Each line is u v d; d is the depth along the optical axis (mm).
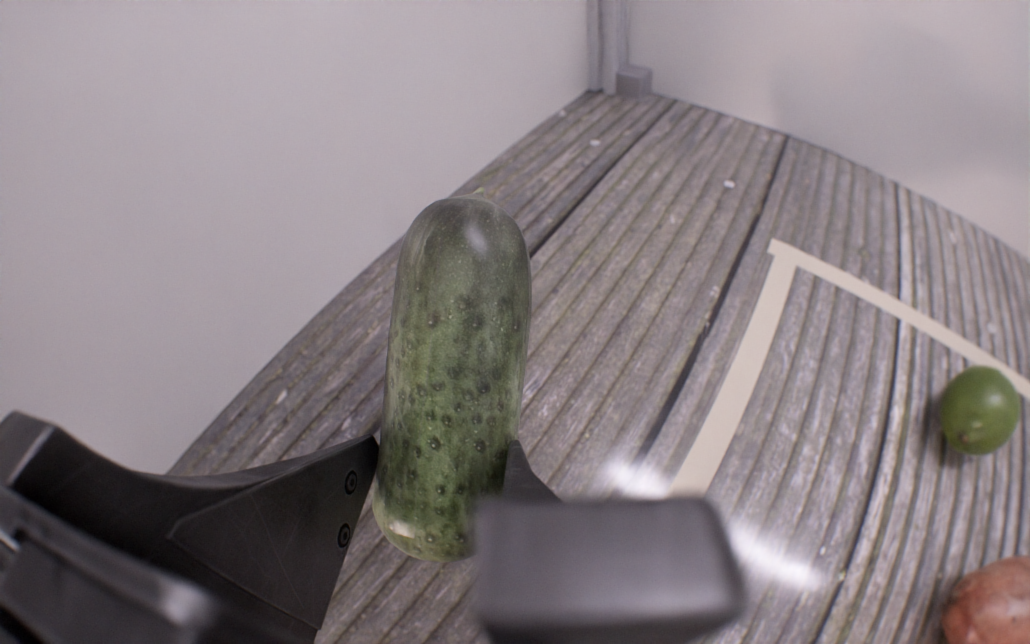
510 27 344
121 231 171
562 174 398
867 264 284
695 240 324
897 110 294
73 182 137
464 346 126
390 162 318
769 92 391
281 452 256
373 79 265
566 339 283
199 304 234
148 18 130
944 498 164
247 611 67
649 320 283
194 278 224
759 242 314
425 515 122
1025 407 173
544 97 445
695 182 370
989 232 281
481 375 128
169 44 147
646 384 255
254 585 70
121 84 137
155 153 170
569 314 296
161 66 150
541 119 463
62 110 117
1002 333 215
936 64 230
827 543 174
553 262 328
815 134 386
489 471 130
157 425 234
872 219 315
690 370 256
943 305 246
